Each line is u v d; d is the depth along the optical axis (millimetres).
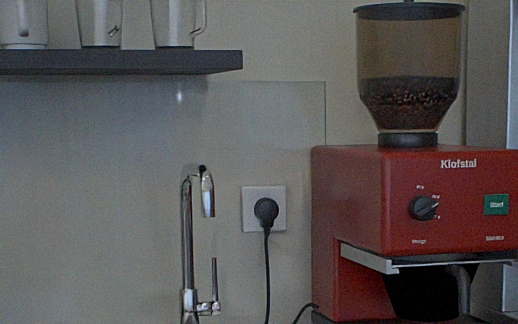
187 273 1745
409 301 1653
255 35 1838
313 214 1871
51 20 1738
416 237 1562
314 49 1872
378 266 1589
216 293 1771
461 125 1979
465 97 1970
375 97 1674
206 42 1816
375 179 1560
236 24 1825
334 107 1902
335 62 1887
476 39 1883
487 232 1593
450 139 1977
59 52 1513
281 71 1862
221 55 1579
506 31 1774
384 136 1712
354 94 1908
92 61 1528
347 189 1685
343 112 1909
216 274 1766
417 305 1651
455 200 1569
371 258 1616
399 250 1559
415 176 1543
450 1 1927
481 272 1925
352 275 1790
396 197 1541
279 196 1885
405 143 1694
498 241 1601
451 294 1644
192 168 1601
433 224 1566
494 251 1698
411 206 1537
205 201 1548
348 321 1806
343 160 1694
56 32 1743
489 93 1848
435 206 1526
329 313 1819
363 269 1794
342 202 1713
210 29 1814
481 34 1863
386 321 1815
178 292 1760
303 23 1858
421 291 1635
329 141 1911
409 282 1634
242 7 1822
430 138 1705
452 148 1653
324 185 1799
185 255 1740
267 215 1856
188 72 1708
